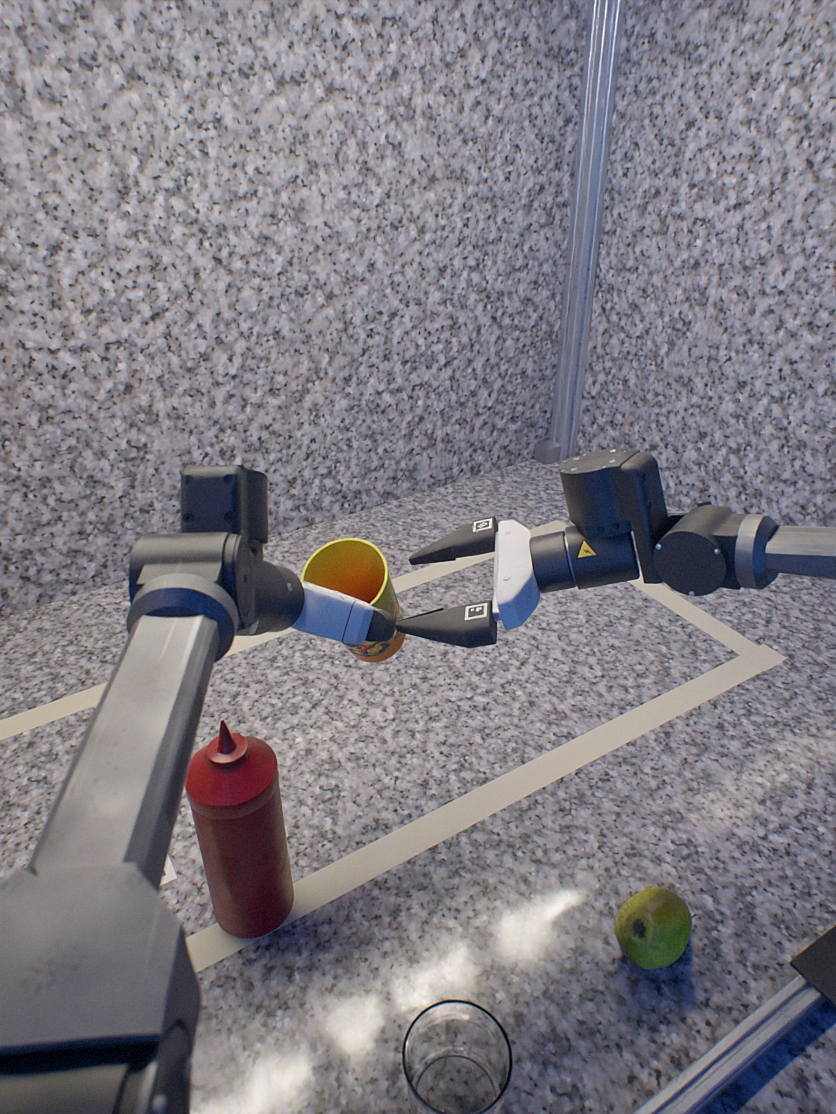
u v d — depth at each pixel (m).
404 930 0.749
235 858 0.684
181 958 0.253
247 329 1.196
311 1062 0.651
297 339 1.245
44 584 1.206
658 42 1.214
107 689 0.356
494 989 0.700
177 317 1.134
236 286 1.159
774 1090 0.633
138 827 0.287
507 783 0.899
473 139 1.254
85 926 0.253
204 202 1.085
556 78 1.284
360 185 1.190
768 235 1.148
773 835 0.833
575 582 0.689
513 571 0.662
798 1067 0.646
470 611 0.639
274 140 1.098
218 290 1.148
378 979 0.710
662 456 1.444
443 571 1.279
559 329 1.524
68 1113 0.216
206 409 1.217
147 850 0.284
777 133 1.095
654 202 1.303
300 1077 0.642
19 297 1.018
